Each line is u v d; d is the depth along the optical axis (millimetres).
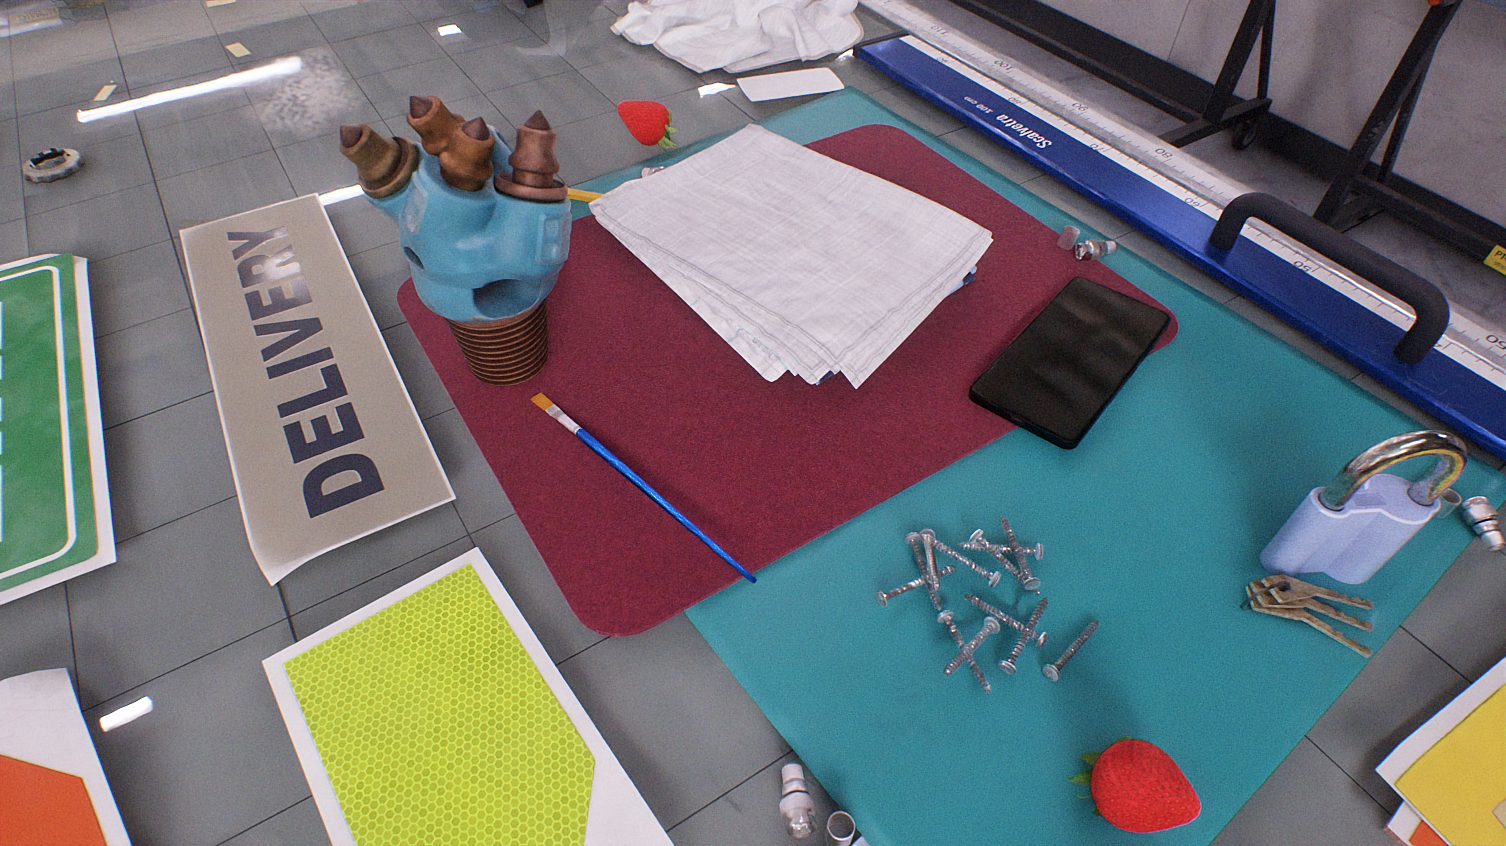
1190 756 395
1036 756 394
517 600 458
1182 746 398
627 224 621
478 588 447
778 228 617
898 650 430
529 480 495
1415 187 2261
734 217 626
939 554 470
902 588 444
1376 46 2213
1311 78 2381
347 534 458
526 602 457
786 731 400
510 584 465
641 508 483
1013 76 868
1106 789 357
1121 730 403
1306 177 2456
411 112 434
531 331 520
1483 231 2166
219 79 861
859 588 454
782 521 478
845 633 436
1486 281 2135
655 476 499
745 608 445
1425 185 2244
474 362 533
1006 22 2785
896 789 383
